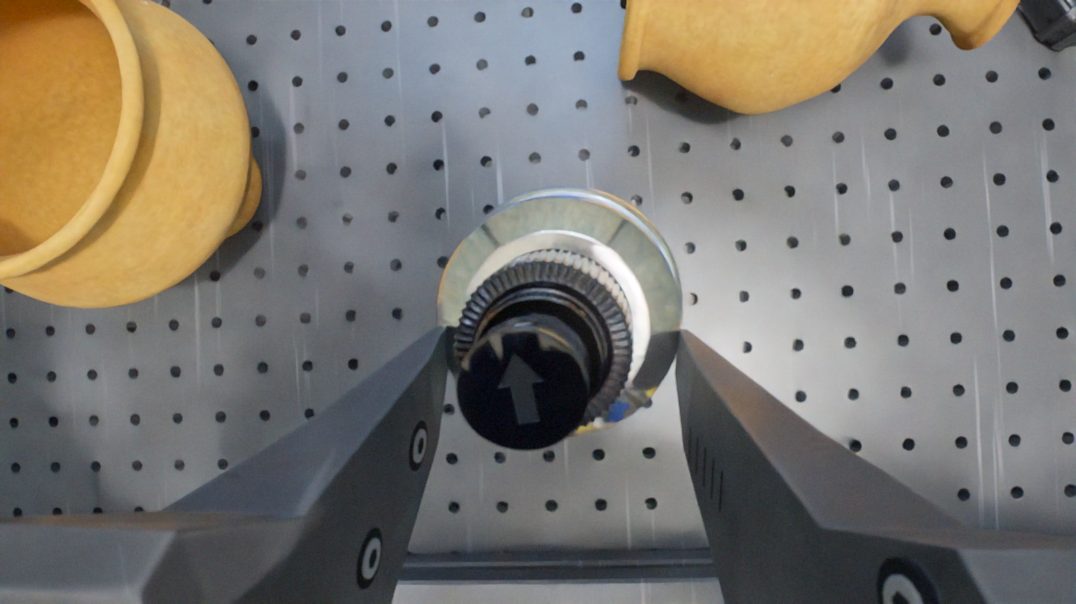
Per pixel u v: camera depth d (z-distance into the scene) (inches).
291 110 14.21
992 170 12.80
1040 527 12.61
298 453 3.34
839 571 2.66
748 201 13.25
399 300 13.91
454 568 13.07
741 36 9.42
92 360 14.58
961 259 12.83
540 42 13.70
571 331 3.33
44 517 2.38
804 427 3.56
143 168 9.17
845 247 13.05
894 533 2.52
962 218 12.84
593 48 13.59
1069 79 12.68
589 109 13.58
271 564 2.65
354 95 14.07
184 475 14.33
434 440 4.65
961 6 10.20
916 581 2.13
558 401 3.08
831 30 9.15
